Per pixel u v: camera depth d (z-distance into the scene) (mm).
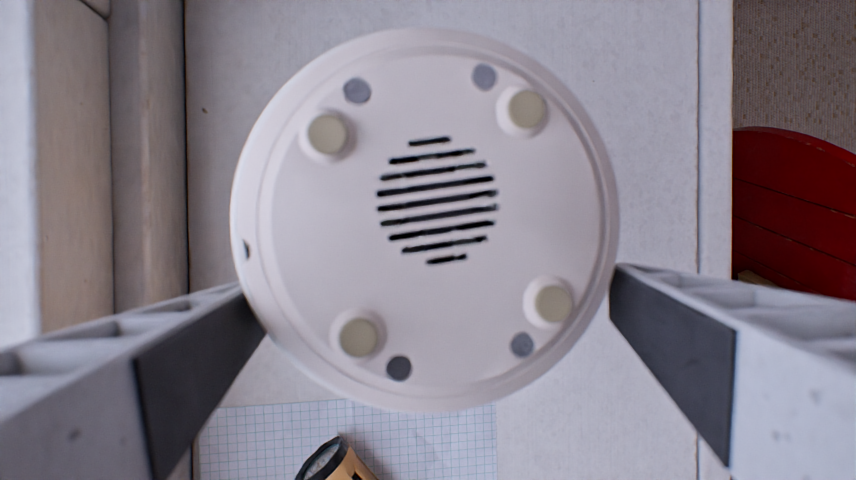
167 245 259
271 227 95
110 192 231
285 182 95
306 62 293
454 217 102
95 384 65
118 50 233
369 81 96
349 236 97
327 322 96
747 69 1288
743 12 1284
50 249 186
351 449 284
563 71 312
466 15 304
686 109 323
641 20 318
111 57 233
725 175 327
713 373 77
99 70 222
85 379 63
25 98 177
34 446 55
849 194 685
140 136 235
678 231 324
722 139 326
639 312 104
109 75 231
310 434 297
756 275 935
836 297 778
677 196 323
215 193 288
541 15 309
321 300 96
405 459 304
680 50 321
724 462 75
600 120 316
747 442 70
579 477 319
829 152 690
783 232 830
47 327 184
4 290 177
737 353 72
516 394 312
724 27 325
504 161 100
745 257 950
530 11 309
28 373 77
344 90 96
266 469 294
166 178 259
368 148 97
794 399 60
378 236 97
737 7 1281
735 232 949
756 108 1294
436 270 99
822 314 75
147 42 238
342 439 283
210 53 286
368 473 282
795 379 60
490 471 311
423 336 99
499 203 100
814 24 1309
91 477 63
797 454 60
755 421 68
